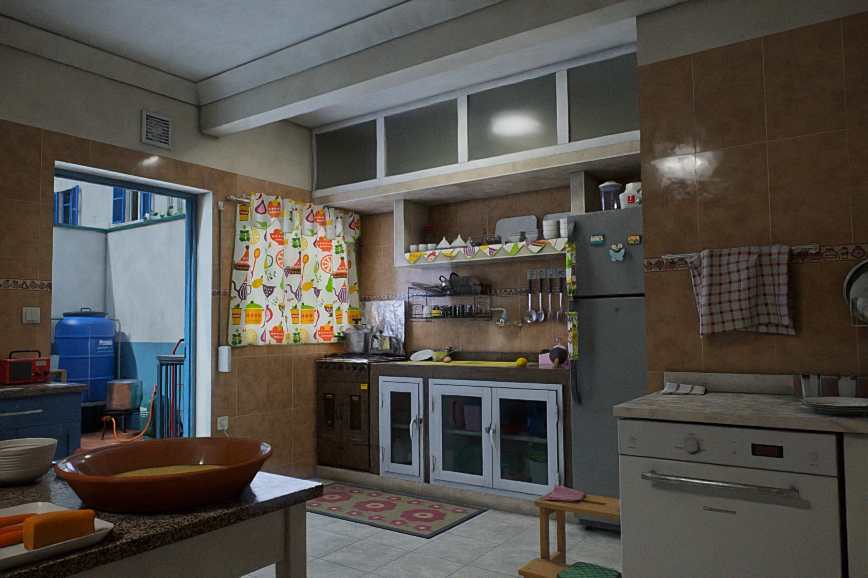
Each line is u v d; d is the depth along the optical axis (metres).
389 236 5.130
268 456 1.301
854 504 1.634
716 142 2.410
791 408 1.874
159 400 4.557
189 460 1.472
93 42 3.386
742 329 2.308
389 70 3.171
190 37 3.346
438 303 4.826
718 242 2.393
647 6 2.525
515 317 4.443
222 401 4.141
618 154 3.497
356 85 3.319
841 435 1.877
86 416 7.429
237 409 4.236
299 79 3.551
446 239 4.806
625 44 3.493
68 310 7.310
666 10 2.537
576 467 3.434
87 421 7.436
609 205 4.081
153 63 3.667
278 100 3.646
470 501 3.990
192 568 1.139
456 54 2.955
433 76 3.914
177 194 4.108
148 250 7.163
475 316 4.358
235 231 4.226
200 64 3.691
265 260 4.376
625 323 3.309
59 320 6.968
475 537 3.376
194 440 1.505
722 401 2.065
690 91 2.472
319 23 3.212
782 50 2.290
